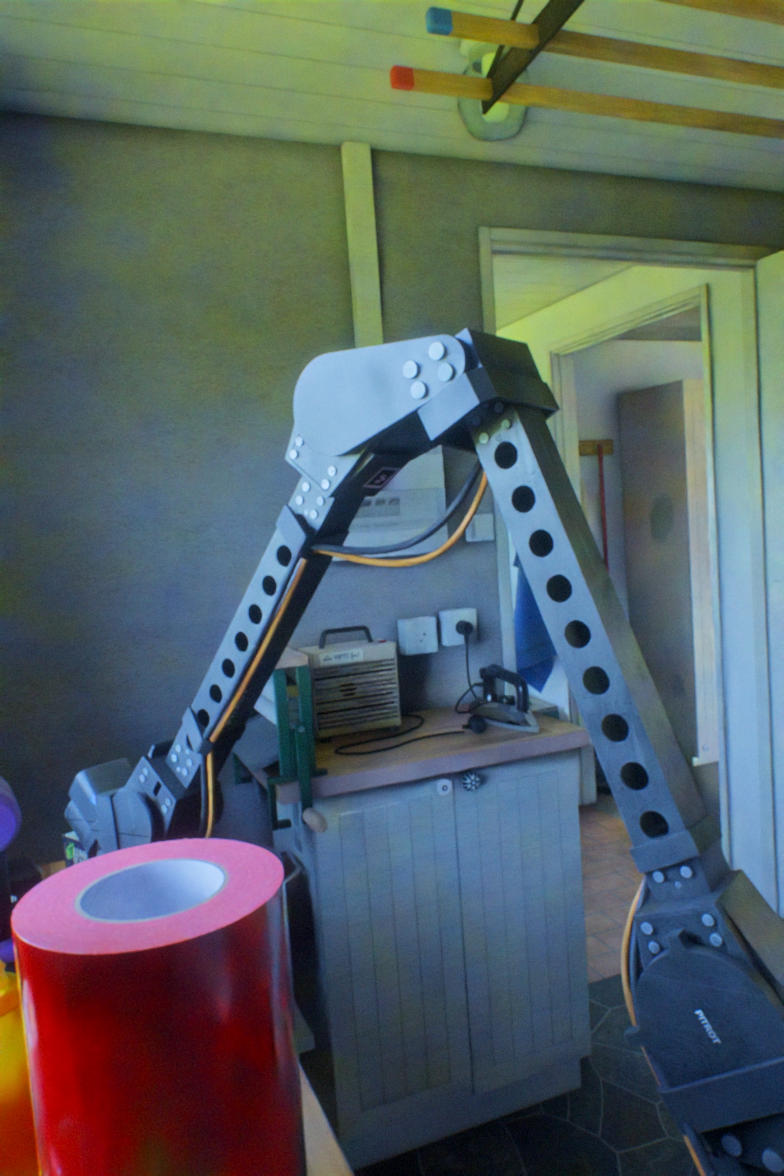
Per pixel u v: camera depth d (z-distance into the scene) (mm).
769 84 1145
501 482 489
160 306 1843
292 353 1957
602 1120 1871
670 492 4263
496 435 487
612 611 474
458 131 1946
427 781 1735
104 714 1838
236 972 429
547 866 1853
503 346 498
